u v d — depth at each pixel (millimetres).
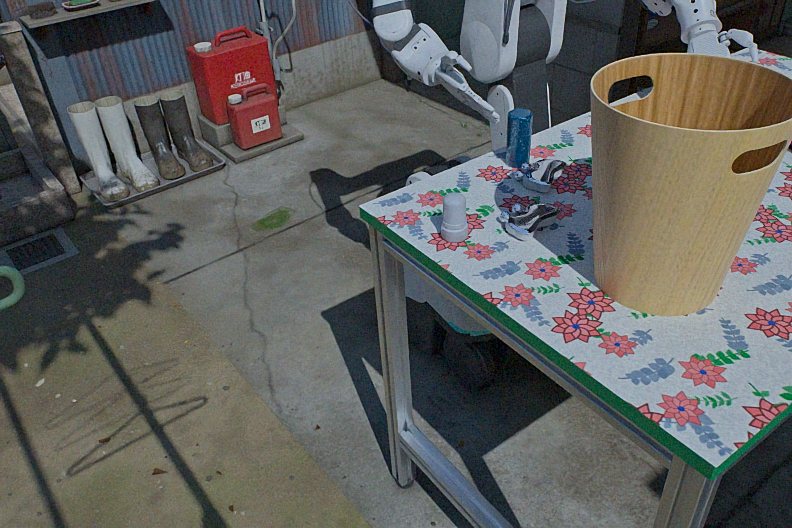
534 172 1248
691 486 805
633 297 950
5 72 4177
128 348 2165
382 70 3928
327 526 1615
